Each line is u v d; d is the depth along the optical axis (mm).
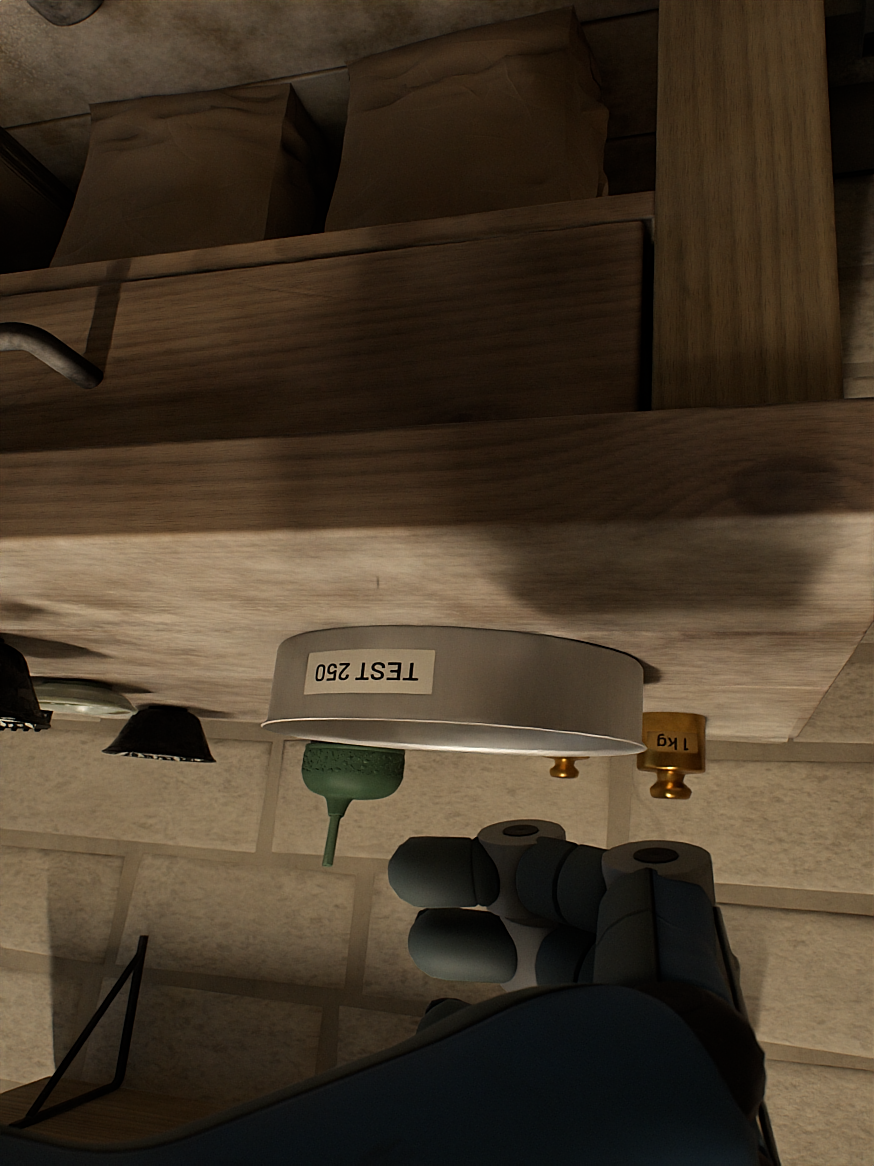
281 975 904
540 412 329
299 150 829
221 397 371
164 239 781
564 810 879
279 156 805
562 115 699
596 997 147
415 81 751
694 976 168
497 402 335
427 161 712
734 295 316
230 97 822
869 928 778
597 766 882
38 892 1004
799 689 552
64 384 396
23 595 419
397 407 346
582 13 728
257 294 383
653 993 158
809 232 316
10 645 569
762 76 341
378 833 922
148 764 1017
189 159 797
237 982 916
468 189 696
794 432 265
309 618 431
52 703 767
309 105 841
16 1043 957
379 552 313
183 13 750
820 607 351
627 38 748
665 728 690
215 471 316
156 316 394
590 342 332
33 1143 108
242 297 384
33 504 334
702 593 341
